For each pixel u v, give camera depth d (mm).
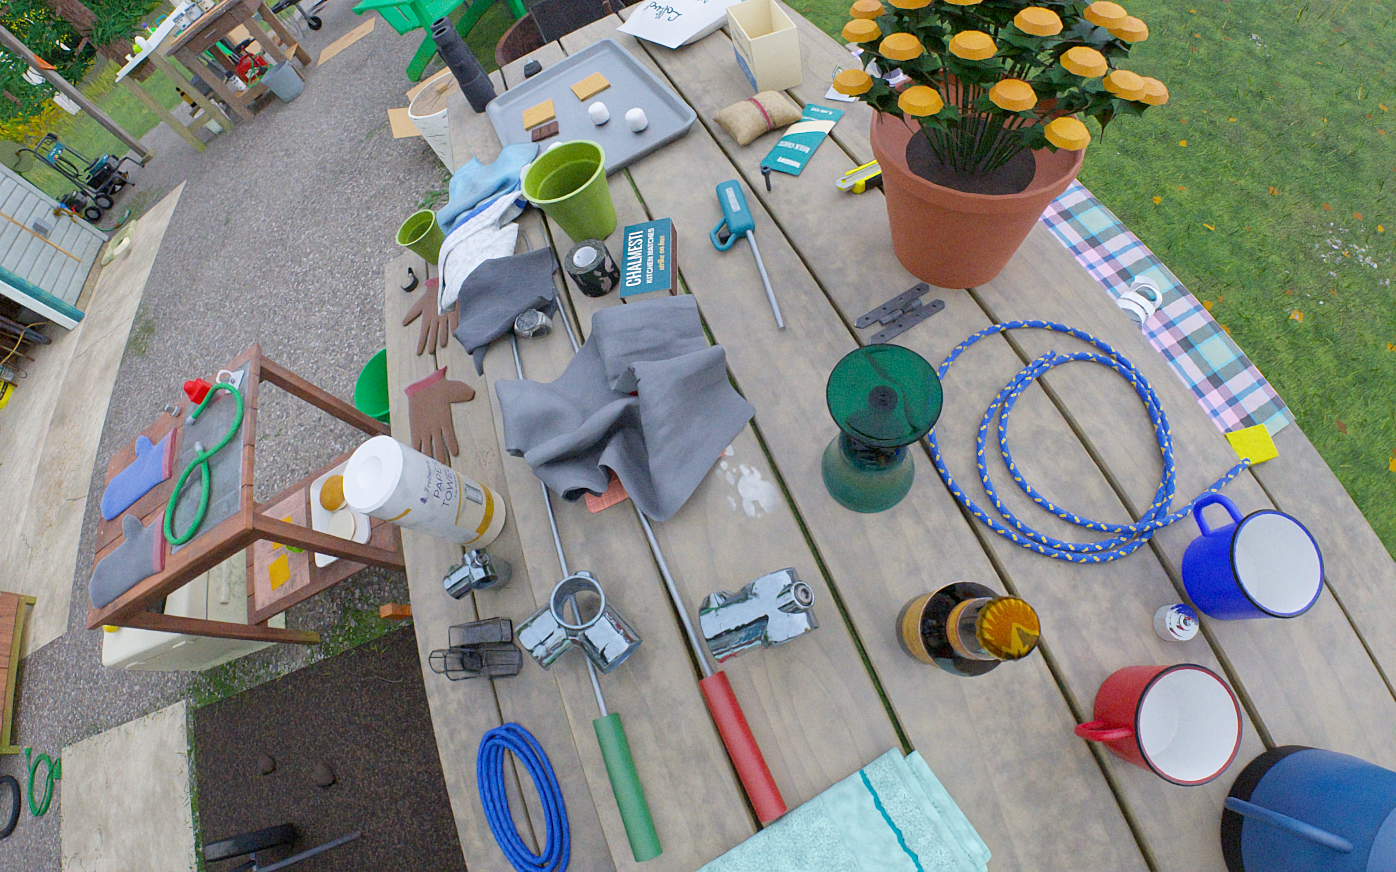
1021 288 541
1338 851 197
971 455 483
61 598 1835
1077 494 443
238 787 1252
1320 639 328
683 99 851
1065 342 504
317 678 1349
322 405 1188
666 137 746
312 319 2051
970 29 328
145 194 3813
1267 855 245
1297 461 631
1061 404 482
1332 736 295
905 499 482
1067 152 422
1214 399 705
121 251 3368
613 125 826
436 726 792
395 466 679
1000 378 506
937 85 360
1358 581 538
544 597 525
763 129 715
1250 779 294
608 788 433
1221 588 333
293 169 2807
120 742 1417
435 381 1096
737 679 451
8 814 1399
